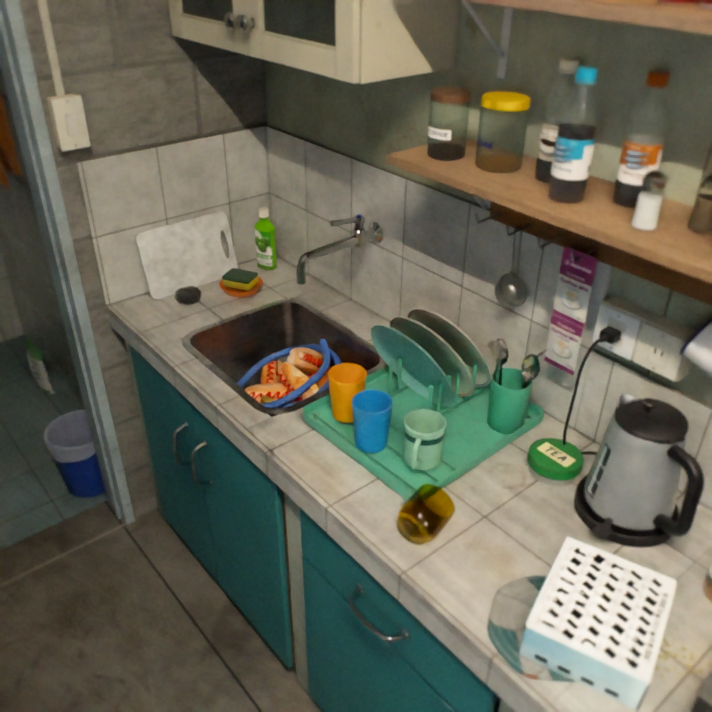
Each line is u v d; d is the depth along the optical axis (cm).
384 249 178.8
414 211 165.3
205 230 201.3
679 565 119.0
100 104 170.6
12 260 297.7
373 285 187.7
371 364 177.1
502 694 104.8
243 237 213.2
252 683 185.9
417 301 175.7
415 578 116.3
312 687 173.1
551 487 134.9
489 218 143.1
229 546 185.6
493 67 135.4
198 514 197.3
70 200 175.8
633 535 122.7
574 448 138.4
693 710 92.5
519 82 132.1
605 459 121.0
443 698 122.2
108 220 183.3
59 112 161.3
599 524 121.3
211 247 203.5
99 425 213.9
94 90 168.3
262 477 151.6
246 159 202.3
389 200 170.9
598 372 139.6
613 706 97.8
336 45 127.6
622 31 113.5
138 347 183.8
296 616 169.8
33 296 289.6
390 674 135.6
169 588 211.4
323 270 204.0
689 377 125.6
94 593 209.5
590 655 97.0
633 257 124.2
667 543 123.2
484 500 131.8
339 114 176.1
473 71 139.5
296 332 199.6
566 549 113.0
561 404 150.1
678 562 119.6
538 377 152.7
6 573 215.3
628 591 106.2
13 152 218.9
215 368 167.7
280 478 141.3
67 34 159.3
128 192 183.6
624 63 115.1
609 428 120.7
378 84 161.6
